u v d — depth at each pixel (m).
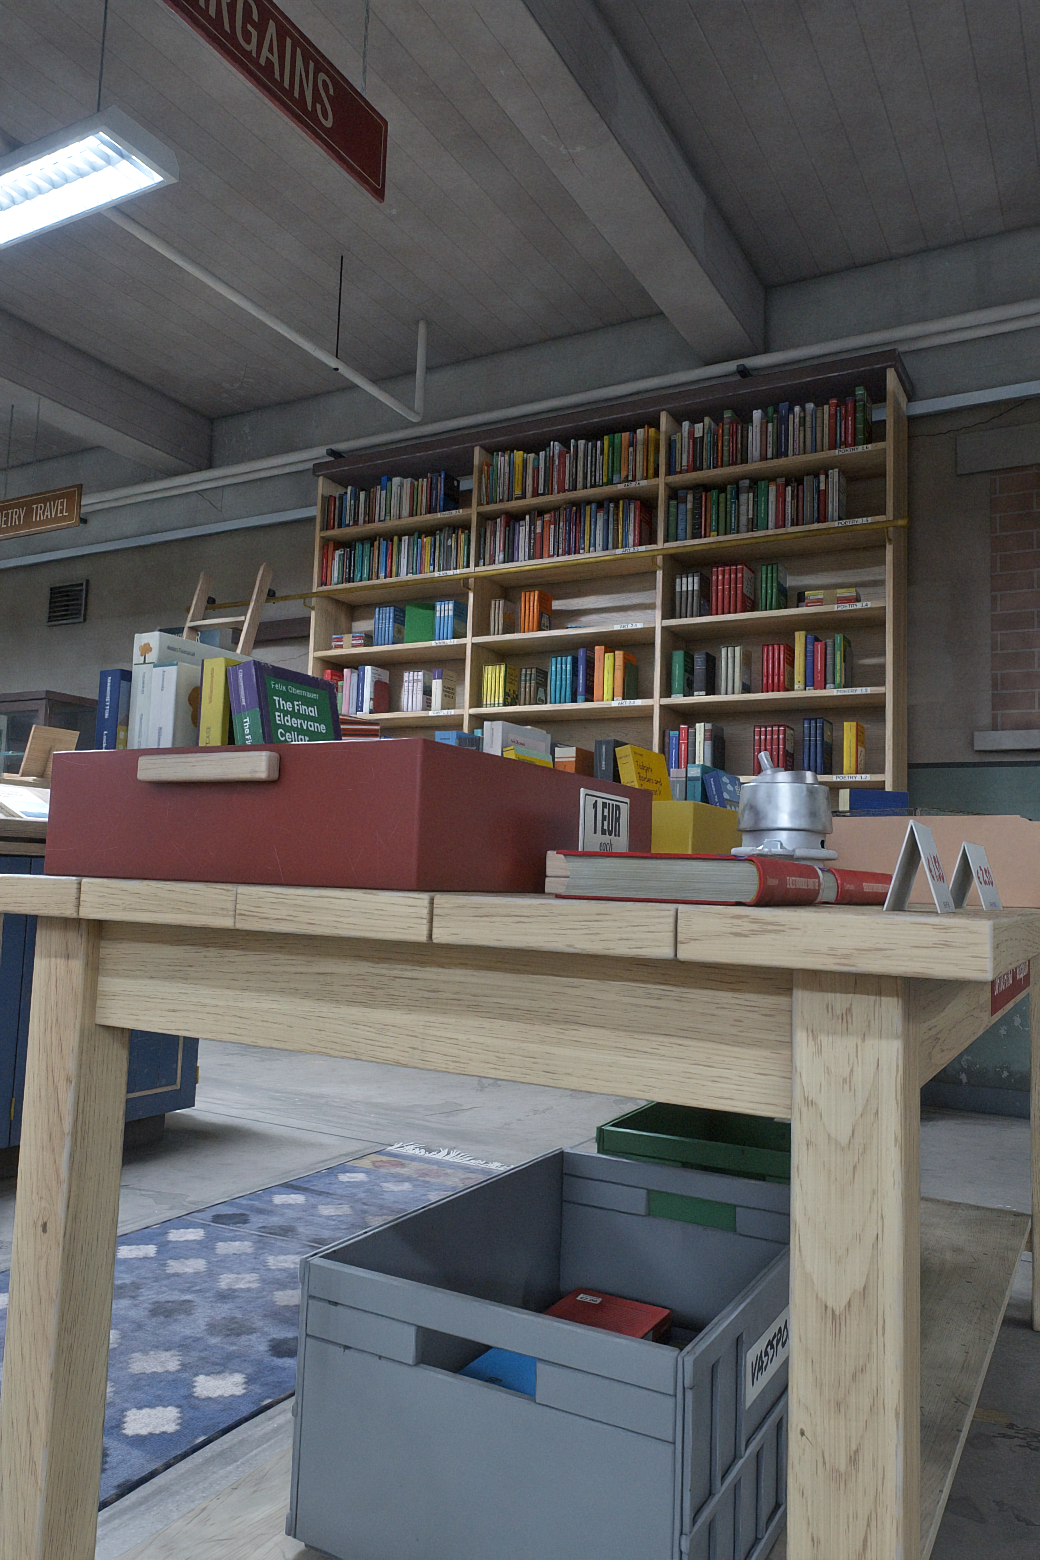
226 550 6.081
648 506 4.777
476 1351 1.182
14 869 2.634
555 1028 0.698
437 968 0.746
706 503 4.423
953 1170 3.091
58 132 3.036
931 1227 1.896
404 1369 0.888
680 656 4.420
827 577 4.406
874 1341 0.570
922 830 0.662
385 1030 0.761
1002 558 4.097
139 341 5.334
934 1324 1.468
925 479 4.269
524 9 2.815
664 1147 1.459
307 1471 0.923
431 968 0.748
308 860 0.824
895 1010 0.582
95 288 4.859
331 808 0.818
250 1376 1.669
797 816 1.136
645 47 3.348
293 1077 4.141
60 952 0.903
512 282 4.690
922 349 4.326
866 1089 0.584
